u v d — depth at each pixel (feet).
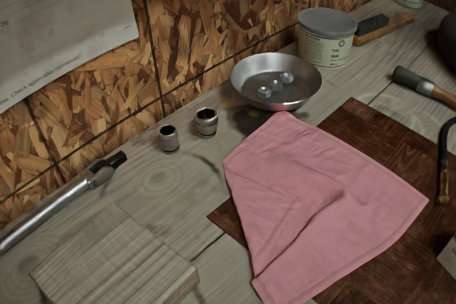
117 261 1.276
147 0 1.595
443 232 1.417
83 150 1.791
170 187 1.670
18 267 1.391
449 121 1.838
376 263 1.353
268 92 1.962
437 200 1.510
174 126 1.757
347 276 1.327
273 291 1.300
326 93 2.093
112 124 1.849
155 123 2.076
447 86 2.146
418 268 1.317
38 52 1.326
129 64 1.729
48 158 1.649
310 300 1.281
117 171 1.748
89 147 1.811
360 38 2.408
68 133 1.669
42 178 1.676
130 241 1.332
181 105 2.155
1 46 1.185
